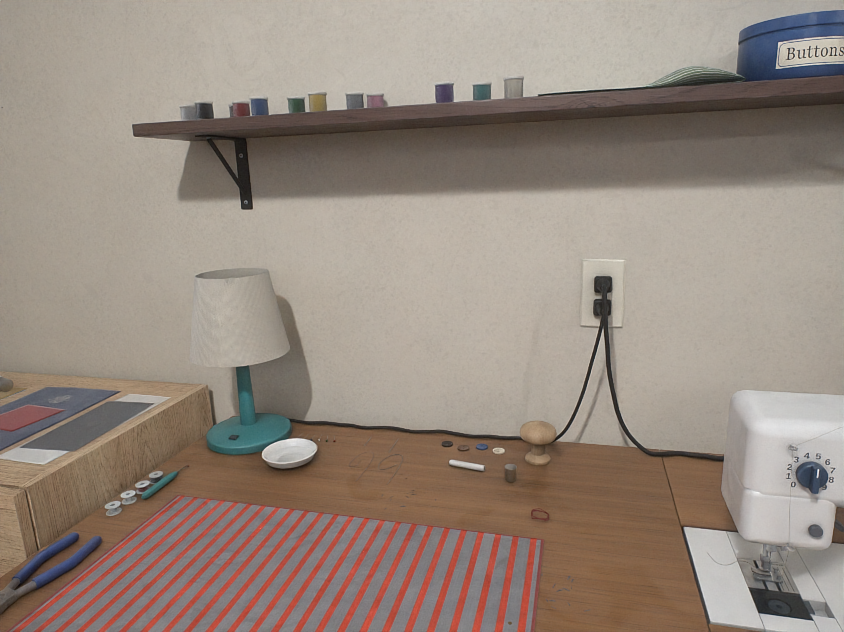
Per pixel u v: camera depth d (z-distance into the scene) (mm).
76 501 897
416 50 970
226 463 972
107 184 1183
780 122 862
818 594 629
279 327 1011
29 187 1234
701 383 976
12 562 828
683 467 906
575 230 971
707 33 860
